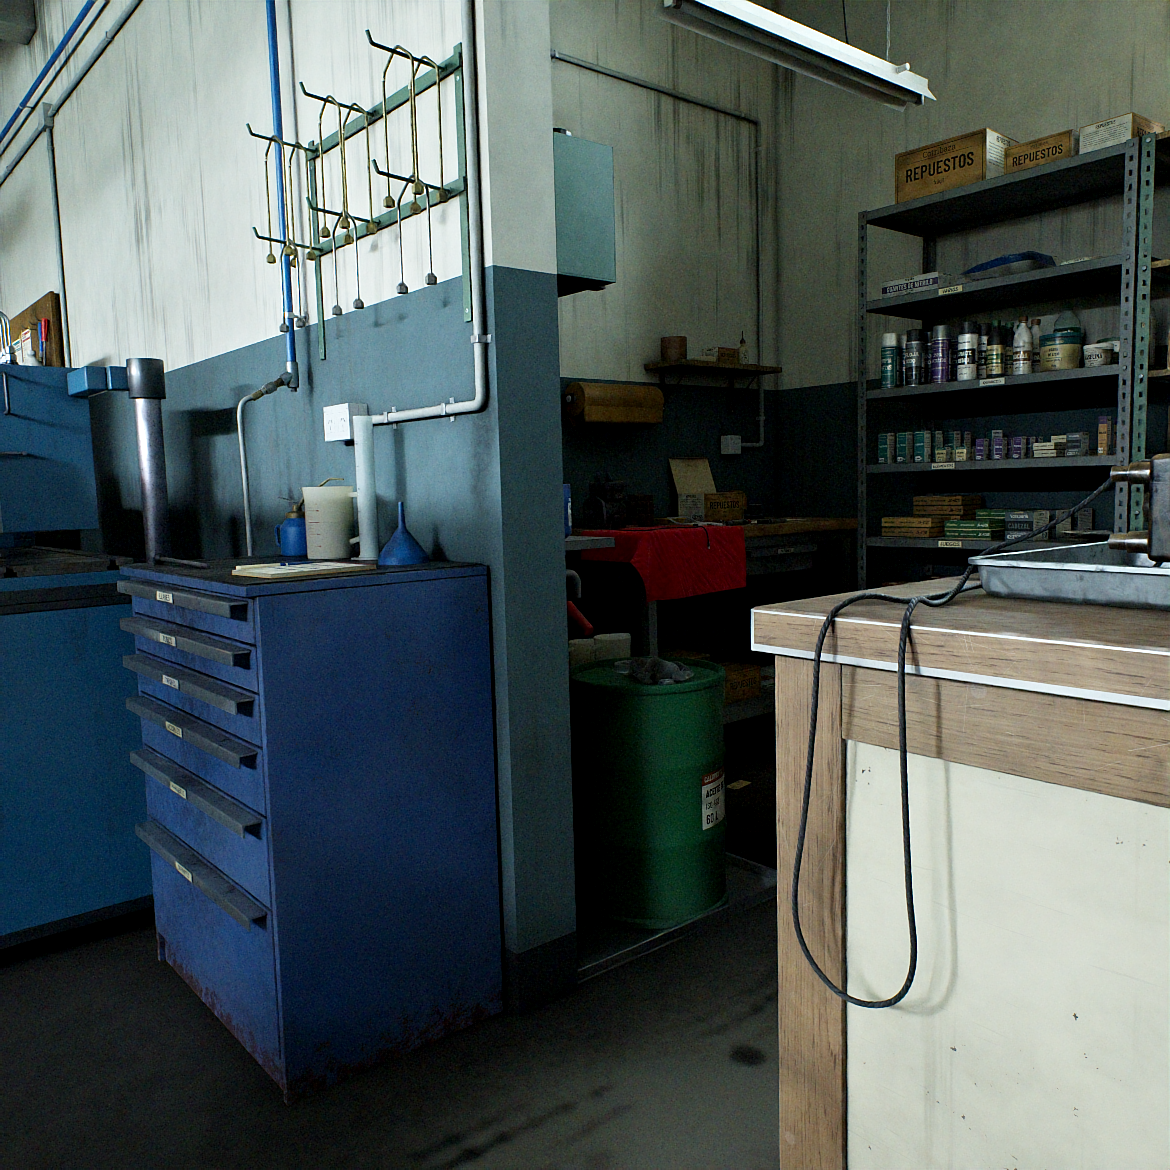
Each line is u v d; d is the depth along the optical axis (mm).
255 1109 1690
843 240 4187
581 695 2348
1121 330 2945
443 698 1847
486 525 1899
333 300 2305
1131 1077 581
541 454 1909
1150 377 2915
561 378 3717
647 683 2358
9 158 4721
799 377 4422
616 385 3729
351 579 1712
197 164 2885
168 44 2978
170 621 1994
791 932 762
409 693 1799
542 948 1985
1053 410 3576
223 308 2828
